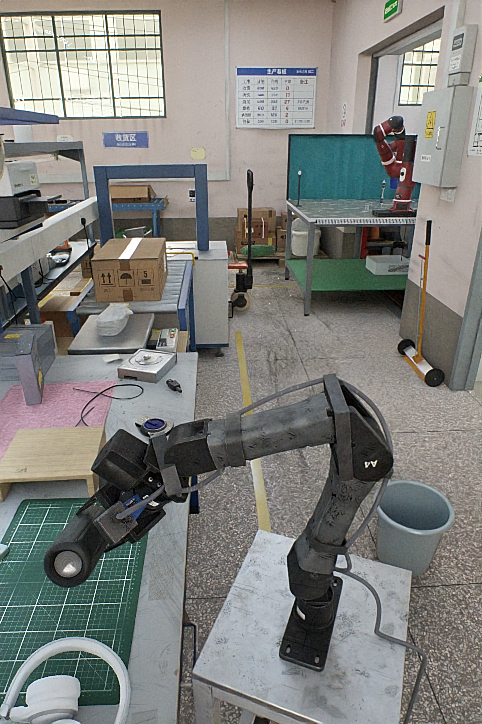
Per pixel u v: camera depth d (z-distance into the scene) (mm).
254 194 6540
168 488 655
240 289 4442
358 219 3966
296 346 3730
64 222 2616
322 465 2375
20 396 1494
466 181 2802
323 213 4218
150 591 850
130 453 665
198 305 3349
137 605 823
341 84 5417
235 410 2861
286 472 2327
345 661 755
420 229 3465
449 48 2842
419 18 3330
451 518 1661
